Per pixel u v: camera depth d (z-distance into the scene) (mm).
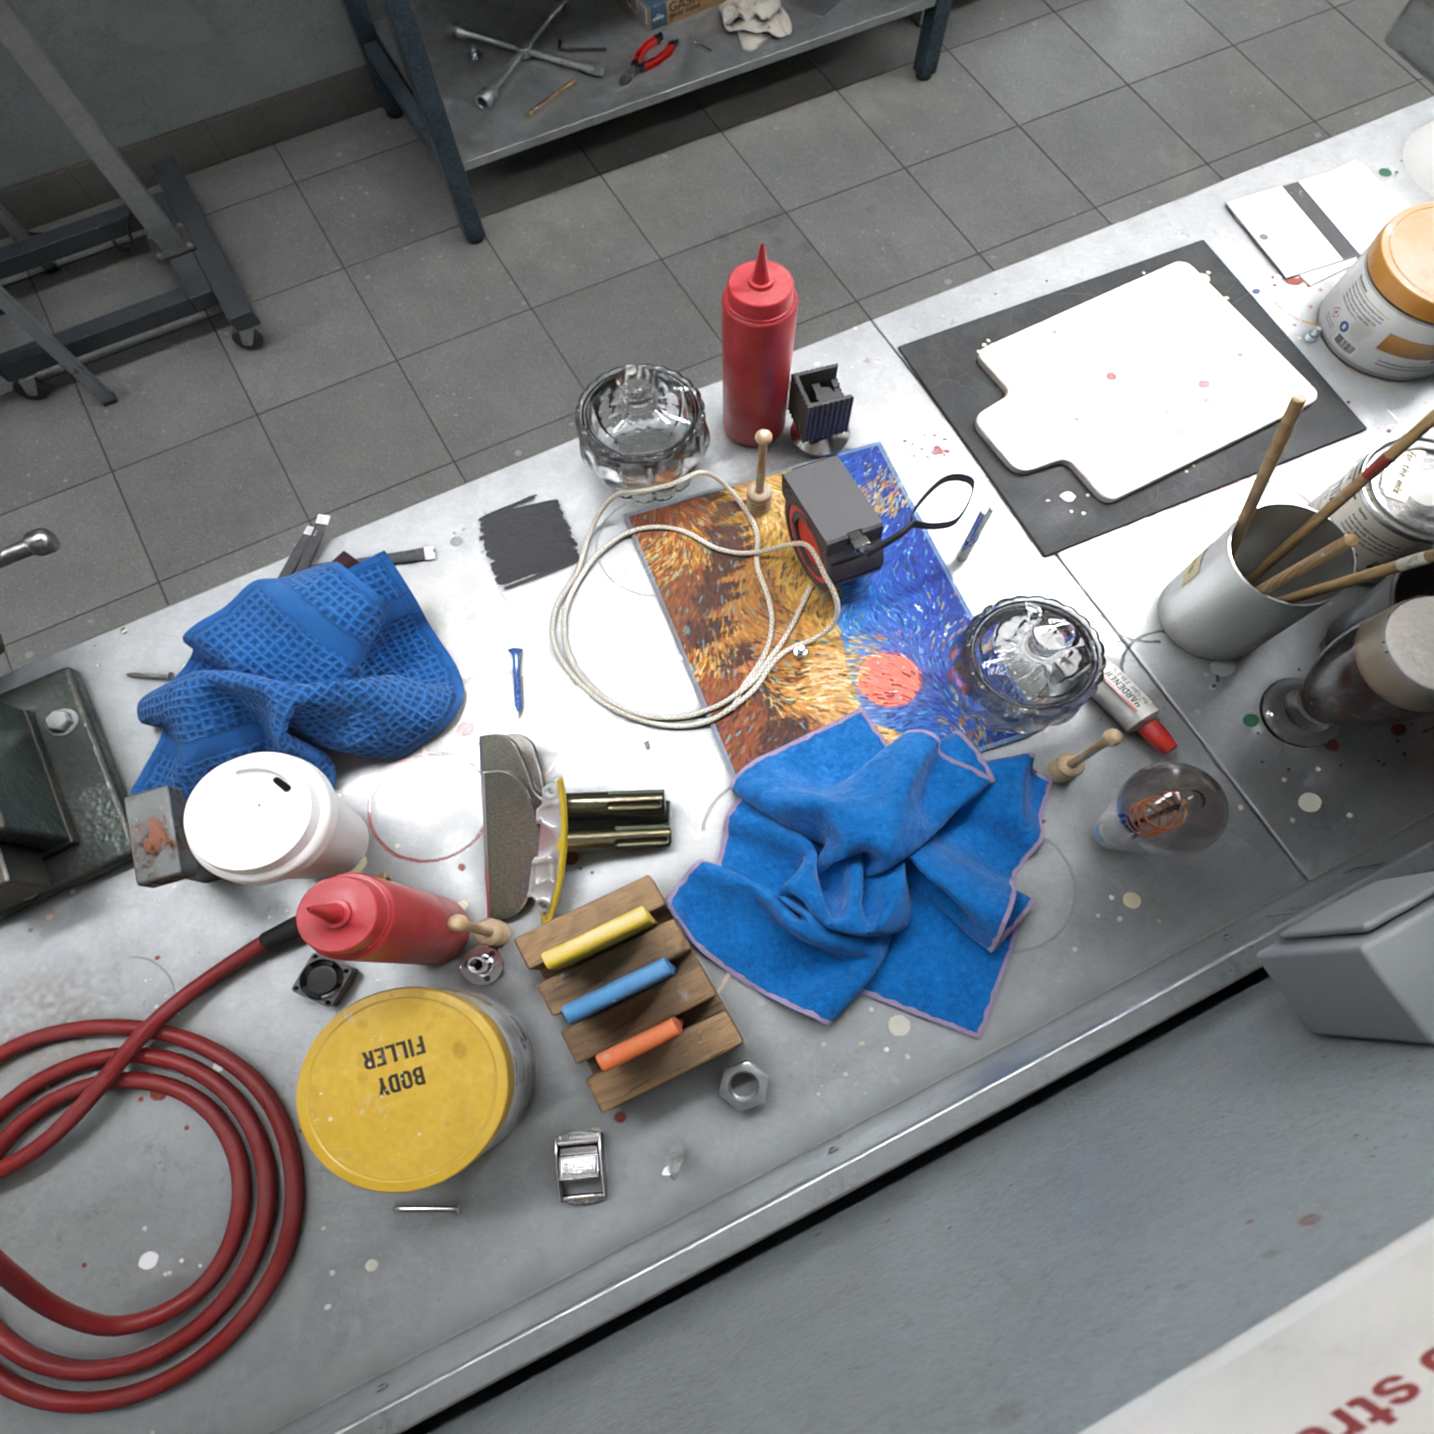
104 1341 590
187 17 1818
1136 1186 387
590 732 718
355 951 510
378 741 685
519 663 736
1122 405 795
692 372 1899
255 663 667
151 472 1833
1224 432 786
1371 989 389
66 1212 614
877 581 753
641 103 1880
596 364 1906
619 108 1868
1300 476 787
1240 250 864
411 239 2015
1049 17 2223
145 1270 603
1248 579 707
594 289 1968
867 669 729
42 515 1804
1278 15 2222
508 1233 609
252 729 692
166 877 598
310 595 668
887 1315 383
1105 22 2217
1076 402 796
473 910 676
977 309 843
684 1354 451
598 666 735
